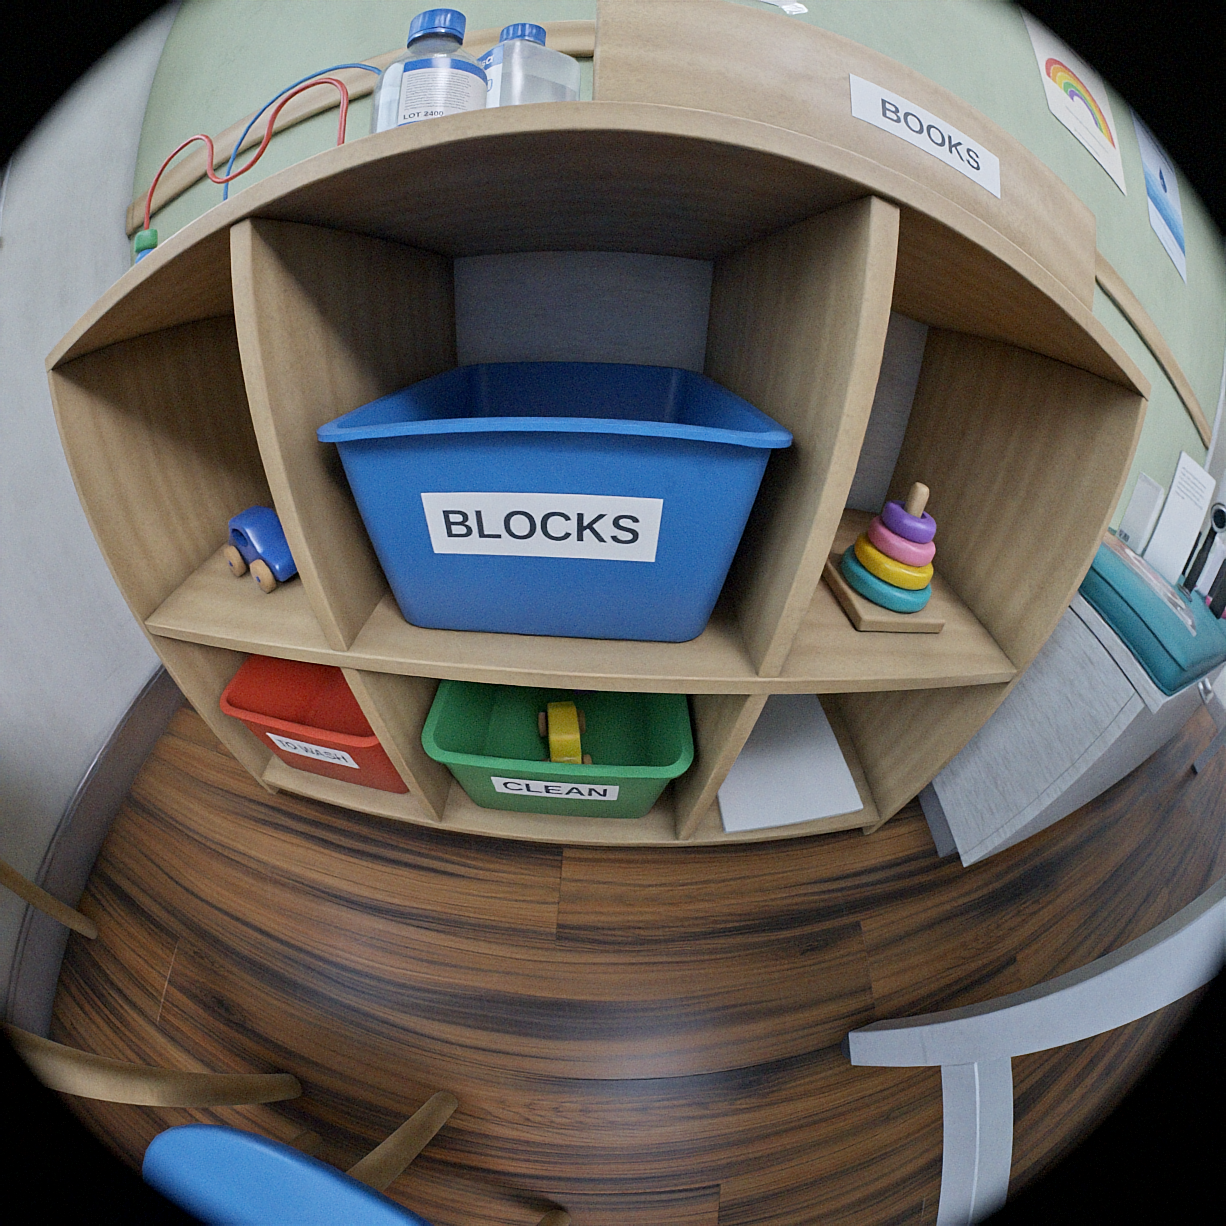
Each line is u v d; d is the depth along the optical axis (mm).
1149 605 141
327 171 88
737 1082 224
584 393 430
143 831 345
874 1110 141
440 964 338
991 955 252
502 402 437
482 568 245
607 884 437
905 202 86
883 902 375
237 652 423
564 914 405
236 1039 174
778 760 517
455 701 445
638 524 219
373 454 195
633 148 103
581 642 283
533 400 436
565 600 259
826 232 134
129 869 283
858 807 446
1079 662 226
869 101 74
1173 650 103
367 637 277
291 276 143
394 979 312
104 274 196
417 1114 150
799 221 158
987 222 100
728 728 309
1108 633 188
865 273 116
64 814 222
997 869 357
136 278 89
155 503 272
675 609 260
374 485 208
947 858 401
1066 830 352
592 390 428
